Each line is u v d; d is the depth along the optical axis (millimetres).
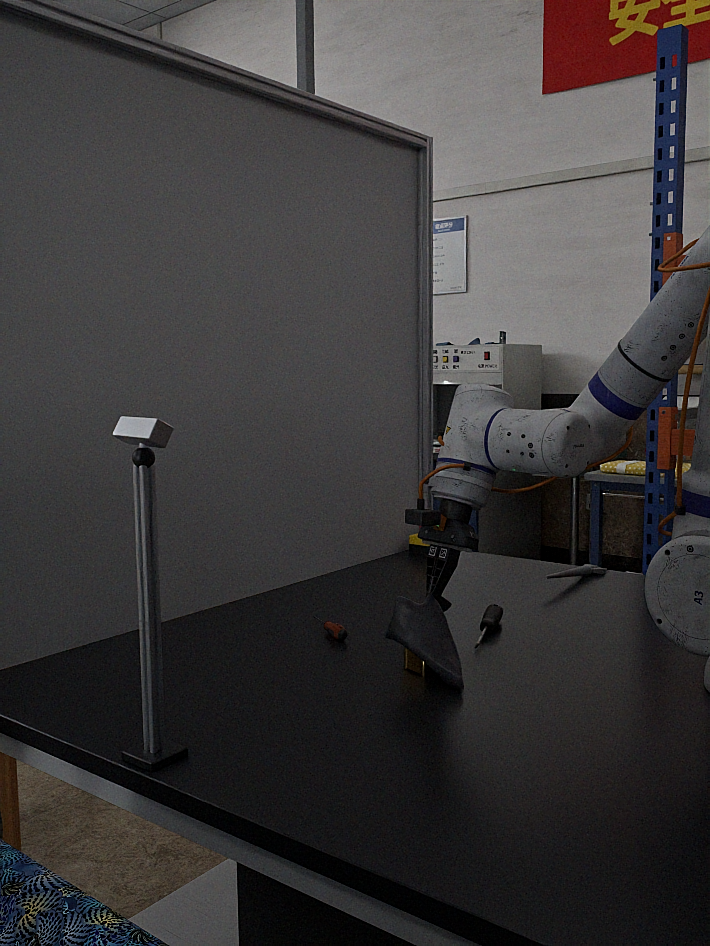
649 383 1374
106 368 1599
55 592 1544
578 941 761
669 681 1383
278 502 1982
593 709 1274
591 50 4678
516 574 2103
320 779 1066
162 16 6717
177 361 1727
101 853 2309
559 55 4798
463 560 2261
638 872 864
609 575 2083
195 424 1774
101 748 1160
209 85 1748
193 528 1787
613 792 1026
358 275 2157
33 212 1466
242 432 1879
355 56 5681
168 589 1745
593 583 2008
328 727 1220
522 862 883
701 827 946
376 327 2228
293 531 2028
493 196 5147
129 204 1616
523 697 1323
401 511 2366
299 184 1971
